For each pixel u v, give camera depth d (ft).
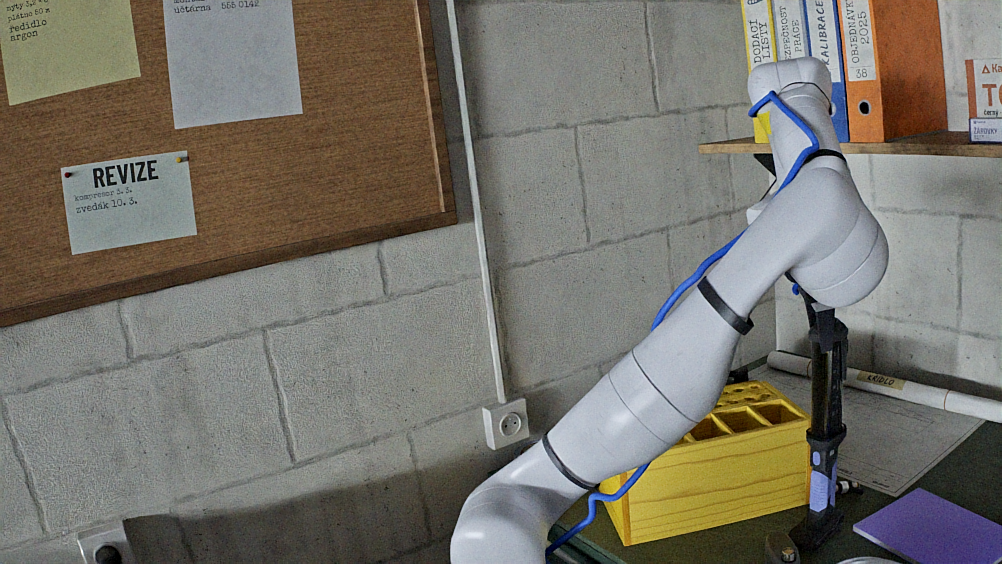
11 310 3.122
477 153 4.431
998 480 3.457
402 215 4.190
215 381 3.786
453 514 4.661
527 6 4.478
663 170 5.214
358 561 4.349
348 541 4.299
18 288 3.165
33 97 3.089
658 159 5.177
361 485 4.302
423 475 4.512
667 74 5.133
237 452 3.889
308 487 4.129
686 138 5.297
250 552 3.983
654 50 5.046
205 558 3.846
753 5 4.457
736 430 3.944
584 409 2.202
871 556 3.143
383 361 4.282
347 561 4.310
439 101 4.170
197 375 3.731
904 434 4.230
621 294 5.147
